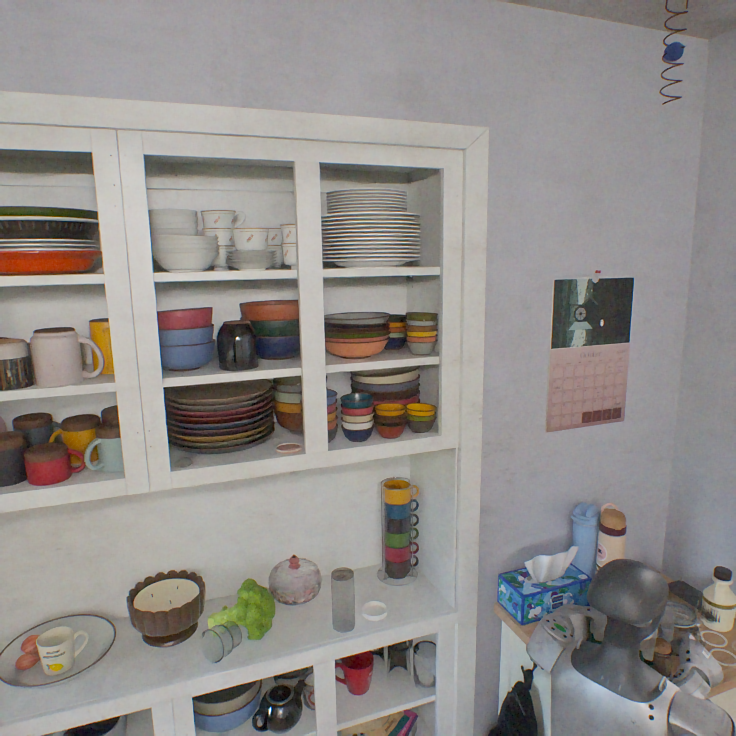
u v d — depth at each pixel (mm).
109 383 1173
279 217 1509
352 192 1344
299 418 1463
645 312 1638
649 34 1475
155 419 1199
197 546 1591
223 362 1289
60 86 1036
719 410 1617
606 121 1475
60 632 1369
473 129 1325
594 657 971
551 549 1670
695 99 1567
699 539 1714
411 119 1286
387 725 1699
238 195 1462
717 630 1459
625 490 1736
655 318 1656
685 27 1465
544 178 1438
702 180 1607
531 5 1335
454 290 1398
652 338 1665
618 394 1647
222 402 1283
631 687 916
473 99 1331
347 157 1246
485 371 1477
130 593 1464
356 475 1730
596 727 946
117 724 1343
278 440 1440
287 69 1172
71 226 1139
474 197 1357
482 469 1529
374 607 1583
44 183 1294
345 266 1442
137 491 1212
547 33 1369
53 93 1034
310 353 1295
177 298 1453
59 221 1113
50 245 1116
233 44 1127
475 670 1649
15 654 1369
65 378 1149
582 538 1610
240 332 1275
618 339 1610
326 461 1357
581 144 1460
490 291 1440
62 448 1182
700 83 1564
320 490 1696
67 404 1405
